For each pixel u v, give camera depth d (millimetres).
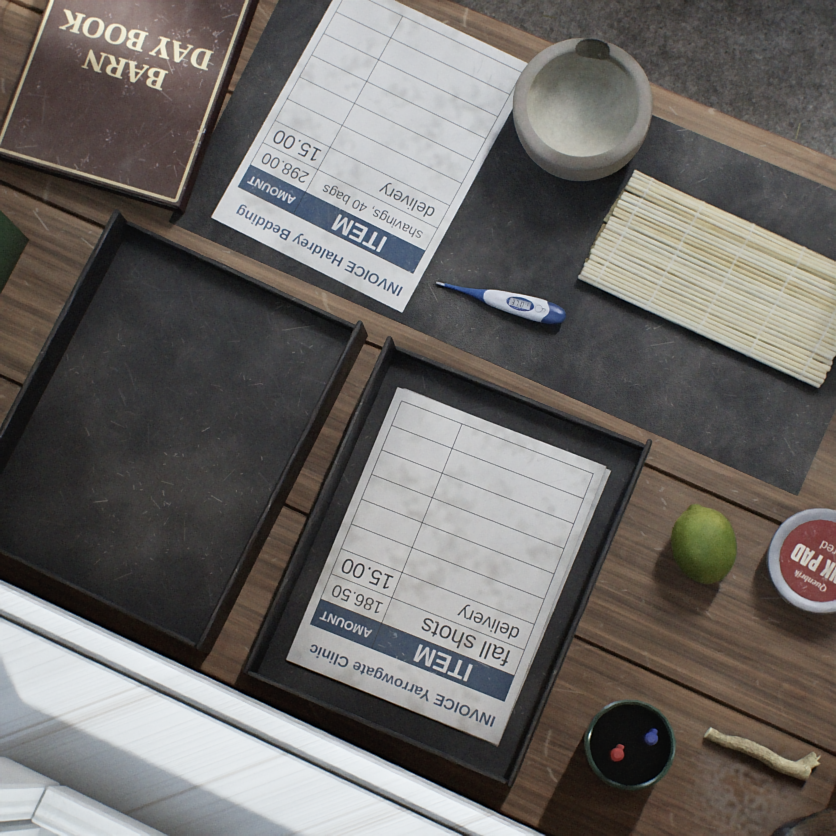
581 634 1730
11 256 1805
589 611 1733
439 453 1760
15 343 1812
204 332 1797
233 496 1767
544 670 1721
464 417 1764
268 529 1749
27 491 1781
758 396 1757
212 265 1794
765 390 1758
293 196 1819
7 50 1865
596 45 1756
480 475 1754
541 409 1751
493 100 1823
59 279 1820
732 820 1692
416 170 1816
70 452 1785
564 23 2623
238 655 1746
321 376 1782
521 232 1799
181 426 1782
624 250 1780
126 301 1807
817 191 1788
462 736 1715
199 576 1756
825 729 1701
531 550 1739
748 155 1798
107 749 1139
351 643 1734
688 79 2597
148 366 1794
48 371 1783
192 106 1817
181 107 1817
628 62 1744
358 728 1728
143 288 1808
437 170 1815
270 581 1756
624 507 1693
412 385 1775
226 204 1822
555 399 1769
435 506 1751
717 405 1758
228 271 1789
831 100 2579
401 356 1781
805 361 1749
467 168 1813
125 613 1704
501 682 1719
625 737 1705
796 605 1693
